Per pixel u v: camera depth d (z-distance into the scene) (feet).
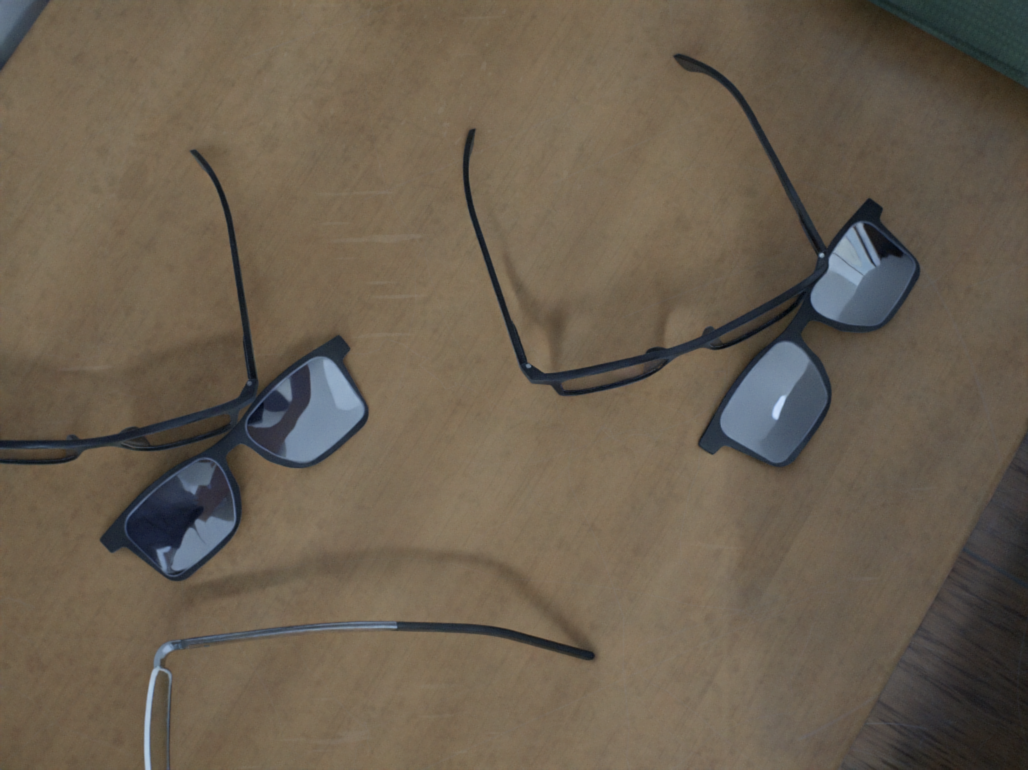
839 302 2.481
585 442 2.471
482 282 2.518
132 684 2.412
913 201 2.535
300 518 2.454
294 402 2.462
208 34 2.594
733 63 2.578
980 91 2.567
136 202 2.545
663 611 2.425
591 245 2.527
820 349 2.494
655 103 2.567
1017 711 3.858
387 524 2.452
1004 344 2.493
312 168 2.553
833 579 2.431
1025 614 3.899
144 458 2.473
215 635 2.353
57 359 2.501
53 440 2.377
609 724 2.396
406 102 2.571
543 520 2.451
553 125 2.562
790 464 2.463
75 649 2.422
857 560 2.436
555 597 2.430
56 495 2.464
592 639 2.418
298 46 2.589
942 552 2.437
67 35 2.596
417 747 2.392
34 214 2.543
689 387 2.485
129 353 2.502
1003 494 3.951
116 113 2.572
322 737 2.396
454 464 2.467
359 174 2.551
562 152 2.554
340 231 2.534
